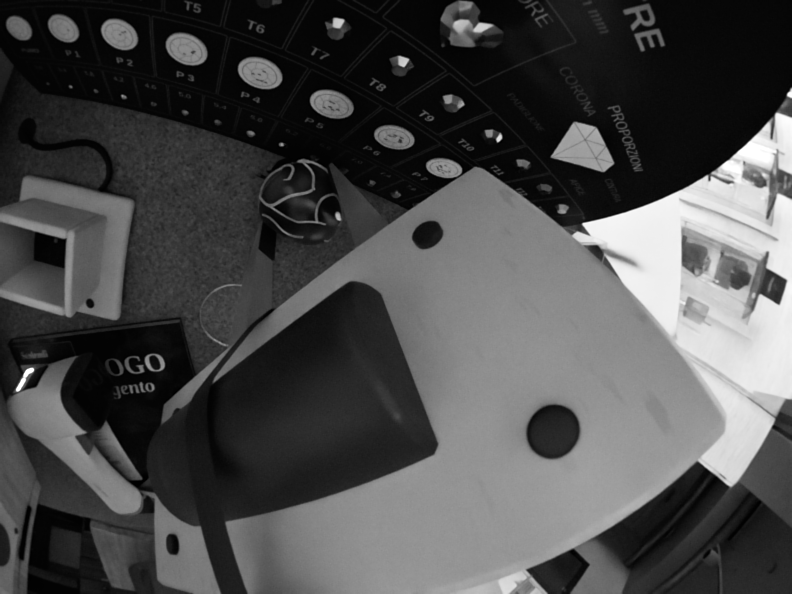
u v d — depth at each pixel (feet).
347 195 0.380
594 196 0.416
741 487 3.868
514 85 0.252
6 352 0.304
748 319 3.676
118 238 0.405
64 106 0.250
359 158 0.506
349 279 0.202
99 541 0.810
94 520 0.818
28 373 0.313
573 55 0.181
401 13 0.191
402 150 0.453
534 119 0.296
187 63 0.253
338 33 0.217
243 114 0.389
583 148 0.312
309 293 0.220
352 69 0.280
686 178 0.256
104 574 2.039
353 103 0.348
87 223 0.306
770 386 2.691
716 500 4.724
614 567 7.500
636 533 9.764
